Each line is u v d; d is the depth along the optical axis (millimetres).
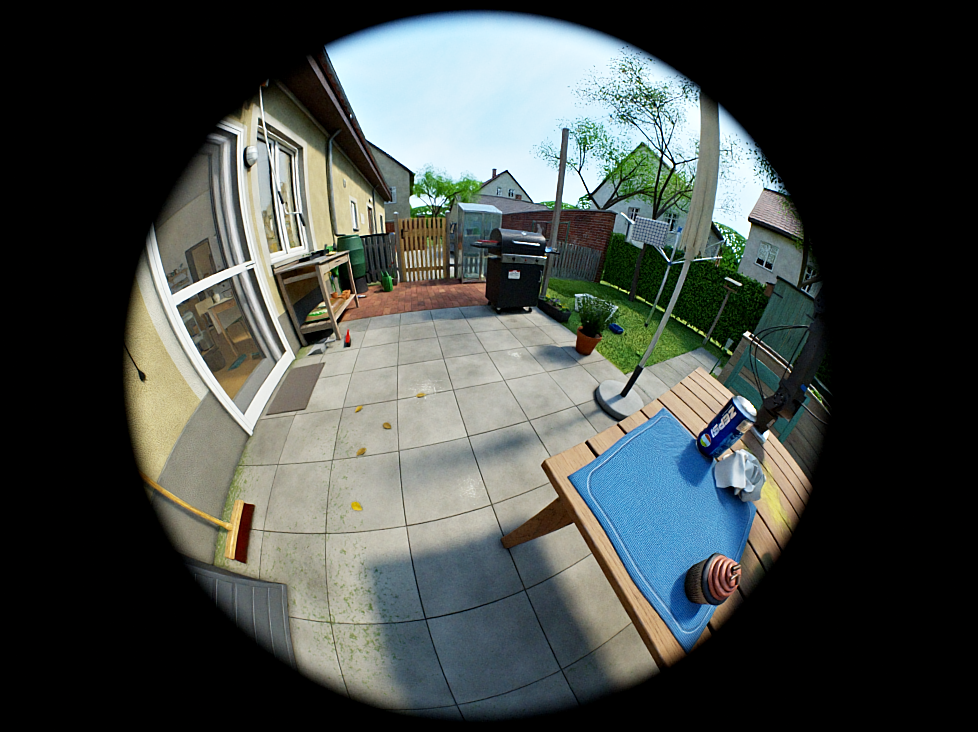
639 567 119
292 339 1589
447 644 312
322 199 1989
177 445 280
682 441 248
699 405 319
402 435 1064
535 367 1645
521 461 975
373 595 426
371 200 5052
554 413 1247
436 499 797
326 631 242
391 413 1184
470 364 1636
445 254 3787
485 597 474
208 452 474
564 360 1755
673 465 215
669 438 257
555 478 223
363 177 3969
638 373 1131
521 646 304
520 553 617
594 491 203
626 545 143
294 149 1036
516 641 323
